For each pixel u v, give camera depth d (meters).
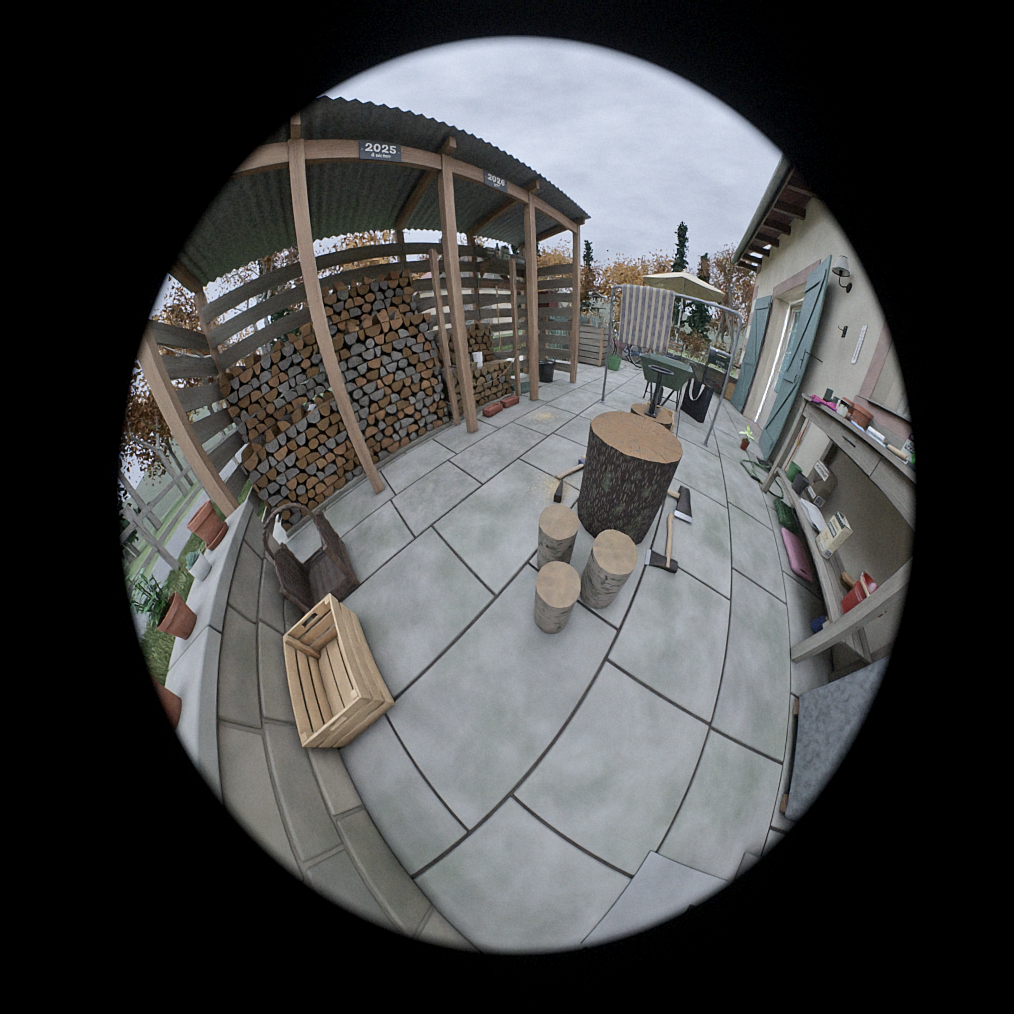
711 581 0.698
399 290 1.206
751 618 0.512
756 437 1.841
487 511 1.121
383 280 1.061
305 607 0.567
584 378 3.065
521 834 0.213
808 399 0.492
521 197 0.937
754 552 0.730
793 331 0.969
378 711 0.418
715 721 0.318
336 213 0.519
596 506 0.868
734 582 0.657
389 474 1.436
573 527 0.693
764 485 1.039
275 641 0.361
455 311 1.167
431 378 1.600
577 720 0.459
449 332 1.815
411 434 1.673
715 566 0.744
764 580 0.602
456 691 0.538
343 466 1.272
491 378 2.155
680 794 0.199
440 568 0.884
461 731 0.445
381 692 0.454
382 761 0.328
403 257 1.215
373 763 0.315
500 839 0.201
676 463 0.624
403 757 0.356
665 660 0.533
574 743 0.408
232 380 0.474
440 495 1.231
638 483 0.683
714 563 0.756
